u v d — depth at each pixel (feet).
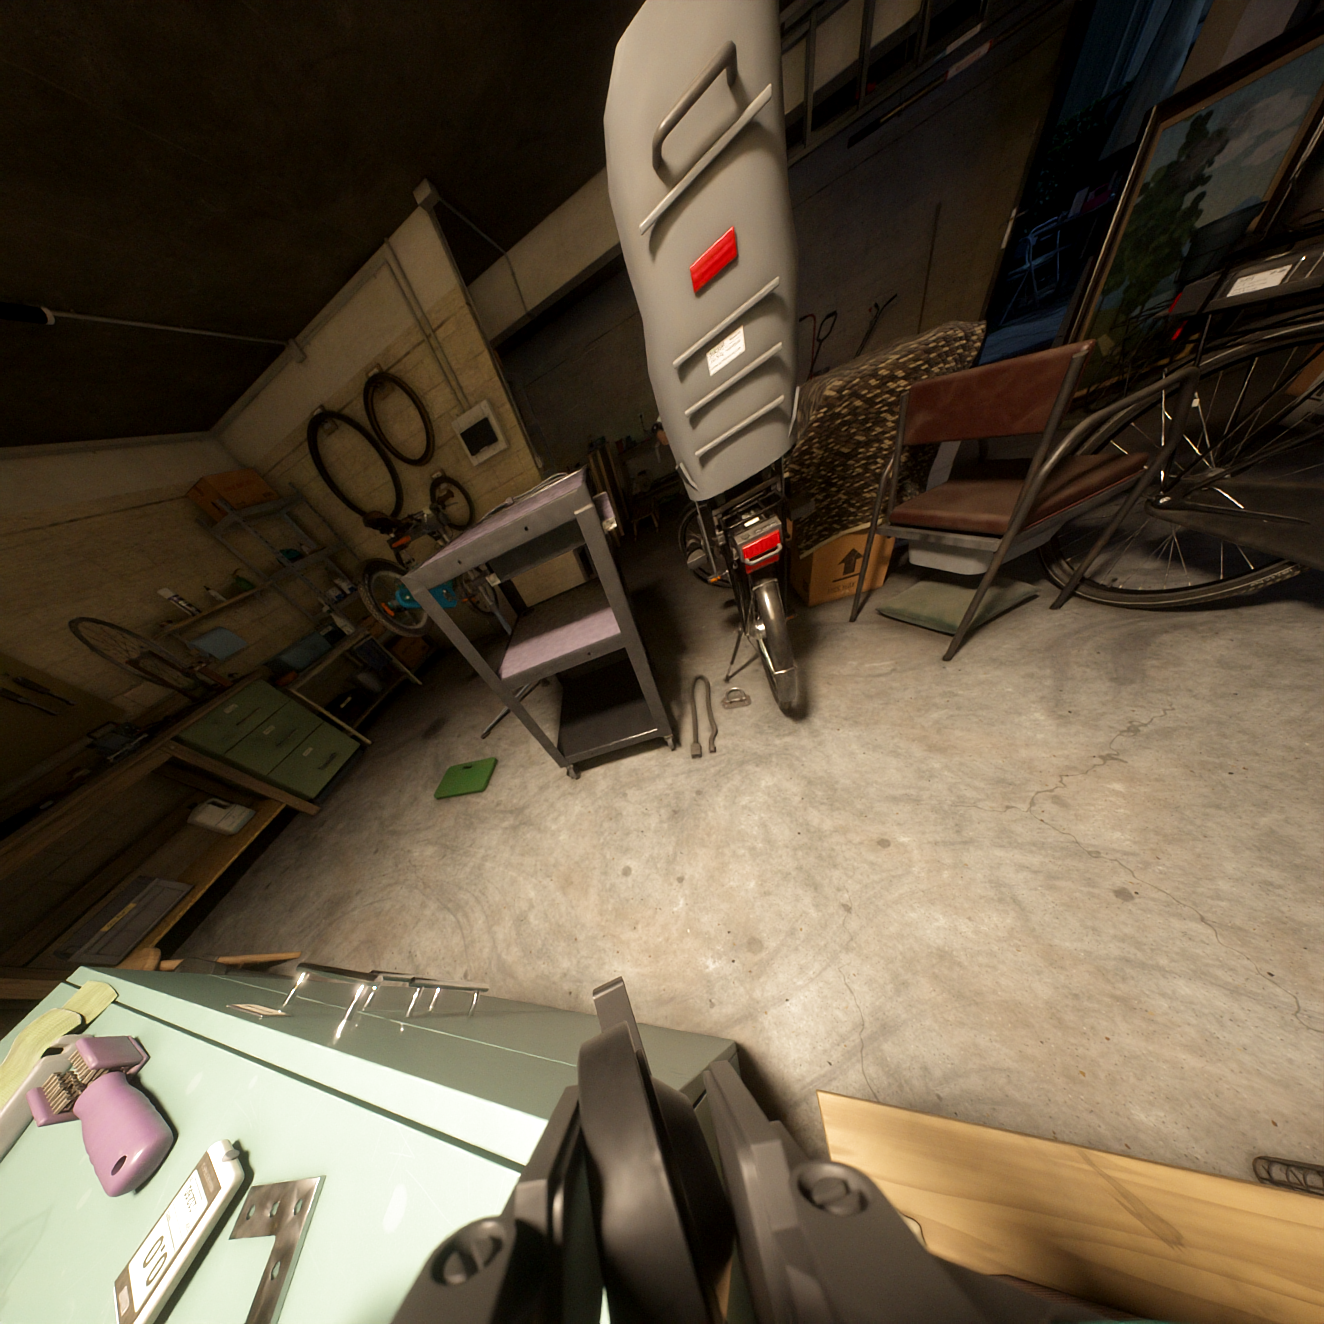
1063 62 7.366
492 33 3.820
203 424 7.767
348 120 3.889
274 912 5.663
